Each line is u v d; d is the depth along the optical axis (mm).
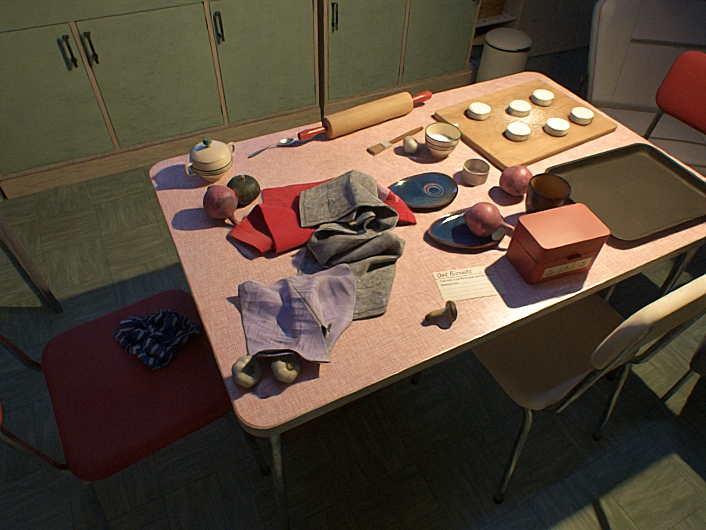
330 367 840
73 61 1971
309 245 988
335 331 874
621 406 1619
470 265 1008
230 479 1437
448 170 1224
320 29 2427
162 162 1223
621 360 1214
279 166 1221
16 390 1614
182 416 1076
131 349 1130
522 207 1134
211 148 1134
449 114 1369
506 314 925
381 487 1431
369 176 1121
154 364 1132
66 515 1363
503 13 2897
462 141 1312
